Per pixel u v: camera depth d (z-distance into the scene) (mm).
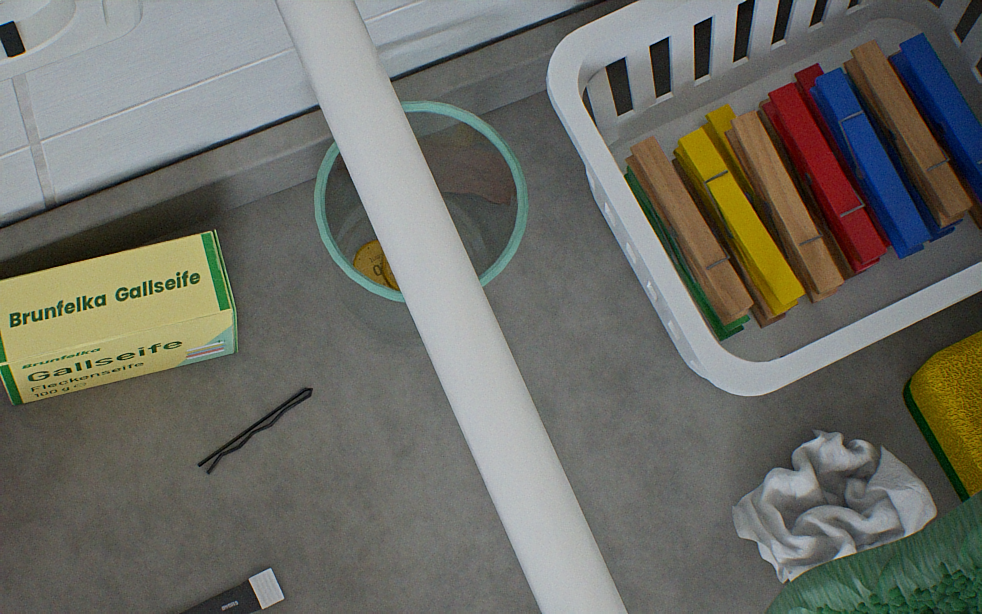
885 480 876
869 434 914
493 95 926
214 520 896
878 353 922
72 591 887
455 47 903
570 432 910
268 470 902
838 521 884
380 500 900
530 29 918
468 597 892
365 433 907
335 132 330
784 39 937
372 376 913
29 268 898
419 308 323
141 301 859
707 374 831
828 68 951
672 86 923
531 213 933
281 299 920
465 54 907
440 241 323
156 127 858
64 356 861
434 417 910
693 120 943
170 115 853
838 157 928
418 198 325
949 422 883
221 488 900
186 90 837
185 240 866
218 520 896
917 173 914
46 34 728
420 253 323
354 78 329
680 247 908
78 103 810
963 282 841
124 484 899
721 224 911
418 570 894
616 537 900
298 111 900
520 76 918
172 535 894
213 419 906
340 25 331
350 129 328
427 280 322
